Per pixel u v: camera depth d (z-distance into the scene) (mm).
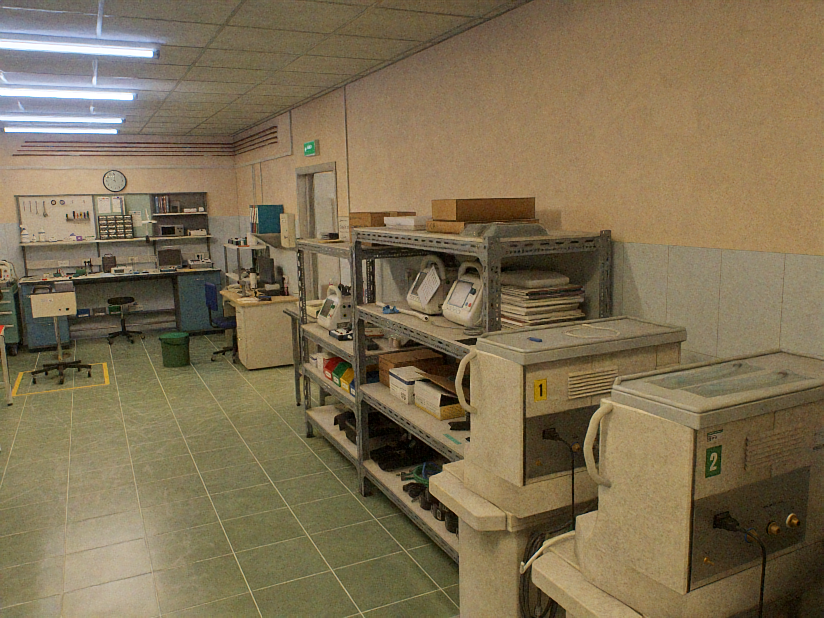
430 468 4005
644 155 2753
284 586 3253
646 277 2803
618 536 1687
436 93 4273
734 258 2413
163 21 3539
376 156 5223
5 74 4854
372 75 5149
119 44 3925
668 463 1540
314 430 5439
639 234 2818
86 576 3382
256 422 5668
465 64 3929
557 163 3258
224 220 9983
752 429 1579
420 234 3163
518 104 3498
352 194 5761
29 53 4203
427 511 3507
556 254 3327
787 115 2185
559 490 2212
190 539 3728
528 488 2156
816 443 1698
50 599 3191
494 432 2214
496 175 3744
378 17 3562
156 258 9388
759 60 2256
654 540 1597
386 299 5303
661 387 1667
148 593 3222
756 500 1617
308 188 7199
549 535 2176
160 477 4580
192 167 9671
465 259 4135
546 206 3366
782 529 1679
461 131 4039
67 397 6538
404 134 4743
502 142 3661
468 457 2358
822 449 1713
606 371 2227
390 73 4857
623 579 1693
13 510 4135
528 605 2226
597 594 1745
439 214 3187
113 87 5505
